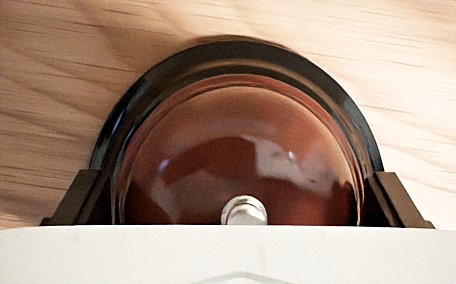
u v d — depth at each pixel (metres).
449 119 0.224
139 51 0.221
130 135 0.208
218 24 0.221
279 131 0.180
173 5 0.221
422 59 0.223
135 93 0.215
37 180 0.220
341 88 0.217
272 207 0.176
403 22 0.223
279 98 0.189
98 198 0.179
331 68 0.223
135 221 0.184
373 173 0.195
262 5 0.222
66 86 0.220
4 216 0.220
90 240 0.119
